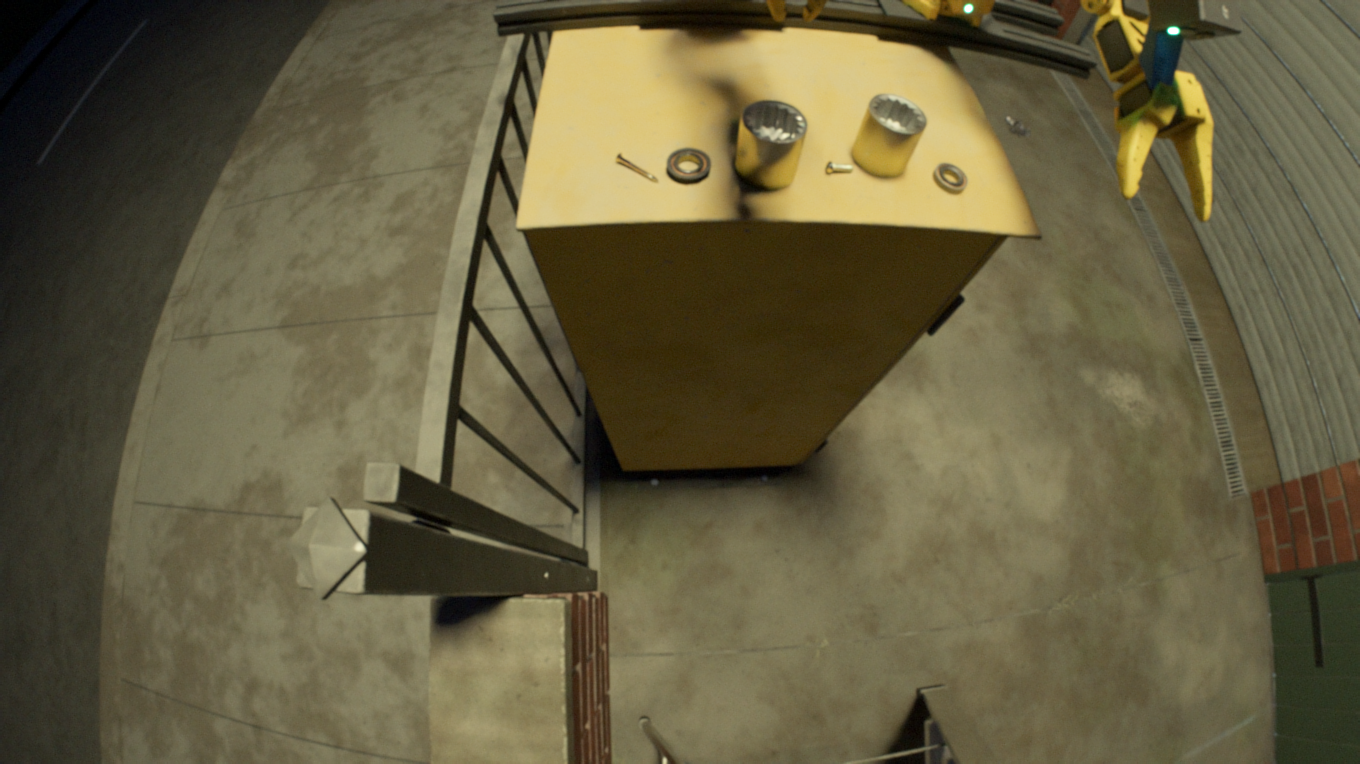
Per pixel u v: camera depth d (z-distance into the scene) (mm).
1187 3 156
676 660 1093
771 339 579
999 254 1479
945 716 840
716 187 377
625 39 448
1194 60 1327
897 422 1285
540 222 365
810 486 1230
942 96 427
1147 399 1310
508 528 568
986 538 1179
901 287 475
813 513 1207
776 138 331
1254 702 942
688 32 452
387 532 289
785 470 1240
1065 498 1209
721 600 1140
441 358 435
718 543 1185
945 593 1135
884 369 667
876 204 374
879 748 1013
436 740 479
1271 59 961
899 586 1144
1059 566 1146
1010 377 1331
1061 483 1223
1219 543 1139
